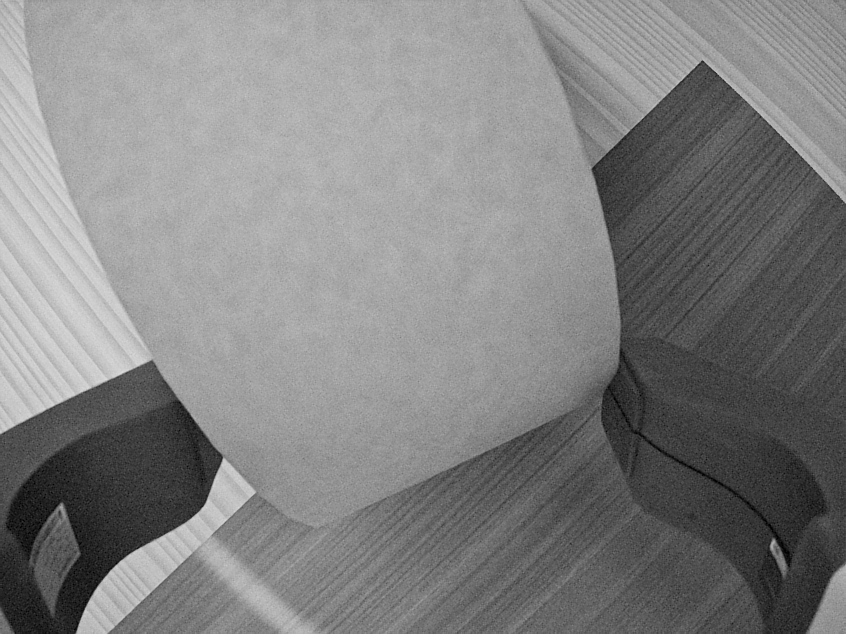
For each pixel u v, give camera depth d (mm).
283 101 75
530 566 191
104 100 75
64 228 212
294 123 76
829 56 209
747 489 86
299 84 75
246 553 195
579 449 195
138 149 75
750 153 204
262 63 75
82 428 89
